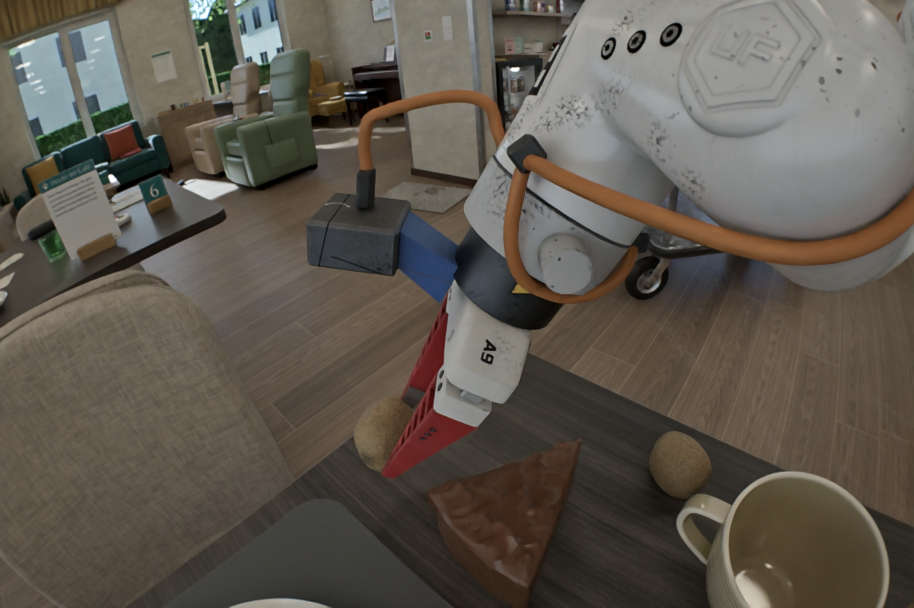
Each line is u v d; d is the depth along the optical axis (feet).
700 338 4.917
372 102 21.248
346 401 4.646
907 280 5.350
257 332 5.894
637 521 0.888
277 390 4.863
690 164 0.302
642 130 0.361
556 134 0.480
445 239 0.694
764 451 3.442
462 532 0.723
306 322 5.996
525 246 0.537
